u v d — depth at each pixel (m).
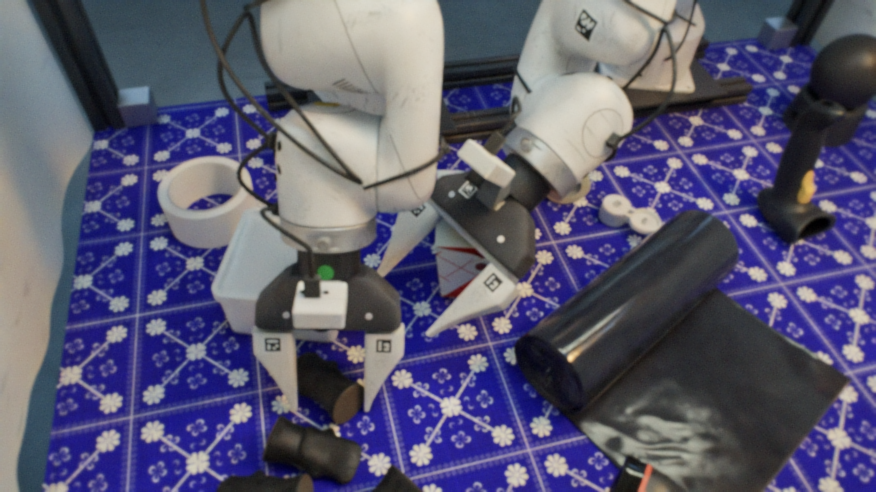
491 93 0.911
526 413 0.584
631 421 0.581
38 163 0.685
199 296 0.657
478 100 0.899
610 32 0.502
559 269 0.699
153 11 2.505
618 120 0.535
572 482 0.544
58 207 0.719
